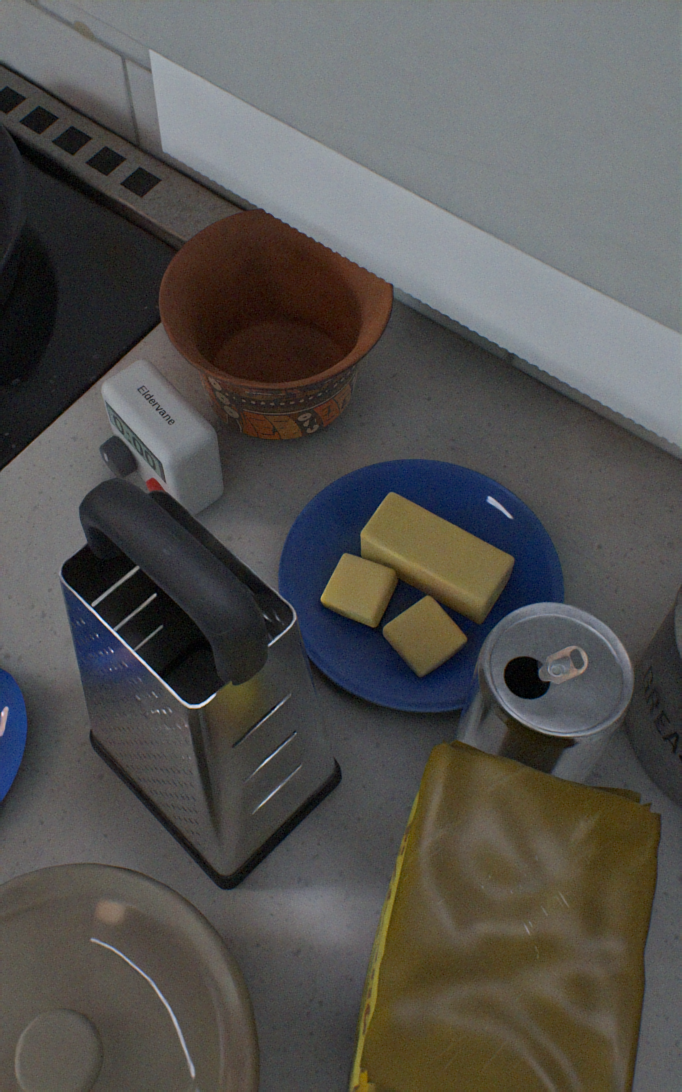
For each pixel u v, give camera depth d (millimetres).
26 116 837
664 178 116
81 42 784
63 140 823
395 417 707
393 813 589
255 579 447
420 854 385
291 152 325
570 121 118
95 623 445
